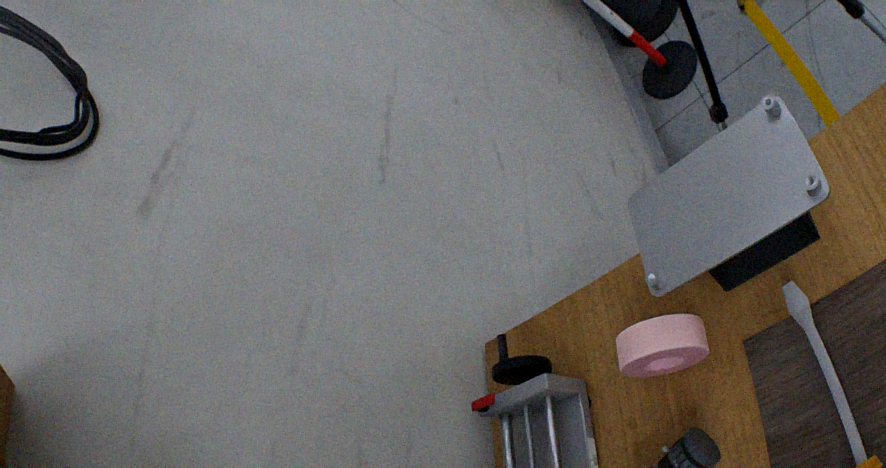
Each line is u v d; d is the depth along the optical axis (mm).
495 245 703
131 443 313
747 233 274
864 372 238
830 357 264
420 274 594
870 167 264
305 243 514
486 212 726
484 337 608
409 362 525
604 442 406
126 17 477
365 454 443
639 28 1528
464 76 880
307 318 475
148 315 372
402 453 467
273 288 467
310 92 621
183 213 437
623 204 1035
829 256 284
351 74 689
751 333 324
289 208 521
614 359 426
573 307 485
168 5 529
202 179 467
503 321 642
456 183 716
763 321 318
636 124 1355
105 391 317
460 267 640
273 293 464
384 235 587
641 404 388
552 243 794
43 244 325
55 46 356
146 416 332
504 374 449
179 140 467
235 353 412
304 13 692
